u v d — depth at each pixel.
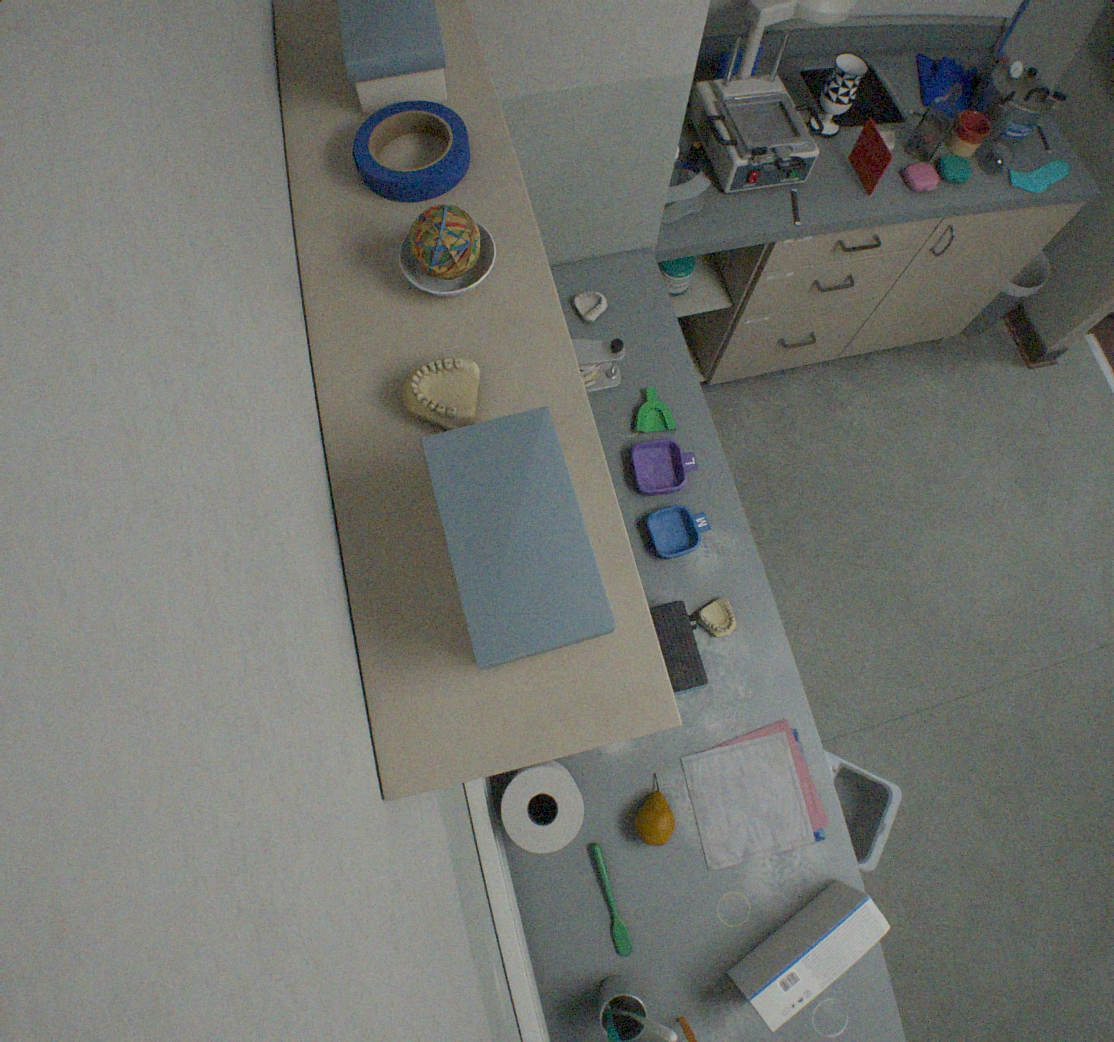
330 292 0.592
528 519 0.465
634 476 1.241
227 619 0.291
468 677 0.498
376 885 0.408
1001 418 2.313
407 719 0.489
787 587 2.121
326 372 0.568
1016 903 1.851
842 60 1.416
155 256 0.290
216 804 0.239
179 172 0.338
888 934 1.829
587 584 0.453
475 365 0.552
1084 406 2.340
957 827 1.917
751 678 1.152
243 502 0.344
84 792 0.168
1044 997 1.765
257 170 0.517
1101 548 2.180
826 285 1.772
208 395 0.326
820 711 2.012
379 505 0.535
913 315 2.062
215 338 0.352
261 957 0.238
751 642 1.170
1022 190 1.543
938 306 2.039
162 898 0.189
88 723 0.178
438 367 0.545
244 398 0.381
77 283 0.218
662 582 1.197
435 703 0.492
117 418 0.232
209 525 0.295
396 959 0.405
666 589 1.194
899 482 2.232
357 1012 0.315
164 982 0.176
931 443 2.276
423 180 0.599
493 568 0.454
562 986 1.008
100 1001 0.147
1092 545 2.183
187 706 0.237
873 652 2.066
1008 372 2.369
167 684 0.227
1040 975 1.786
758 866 1.065
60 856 0.151
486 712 0.491
